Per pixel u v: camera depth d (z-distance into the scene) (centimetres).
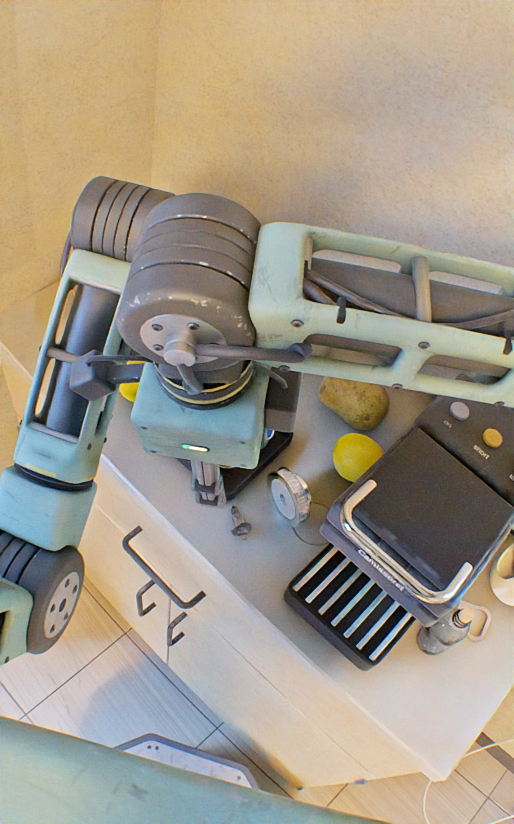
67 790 8.9
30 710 127.4
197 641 97.4
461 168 63.7
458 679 62.7
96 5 71.0
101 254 43.7
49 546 44.3
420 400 86.7
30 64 71.0
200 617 86.7
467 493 50.9
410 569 48.1
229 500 72.5
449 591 44.2
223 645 86.9
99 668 136.6
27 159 83.0
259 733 108.4
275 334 28.0
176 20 79.0
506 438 55.4
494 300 29.0
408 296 28.3
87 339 44.0
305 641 63.4
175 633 106.2
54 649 137.3
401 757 62.8
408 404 85.8
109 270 43.0
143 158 101.9
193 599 77.0
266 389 37.7
